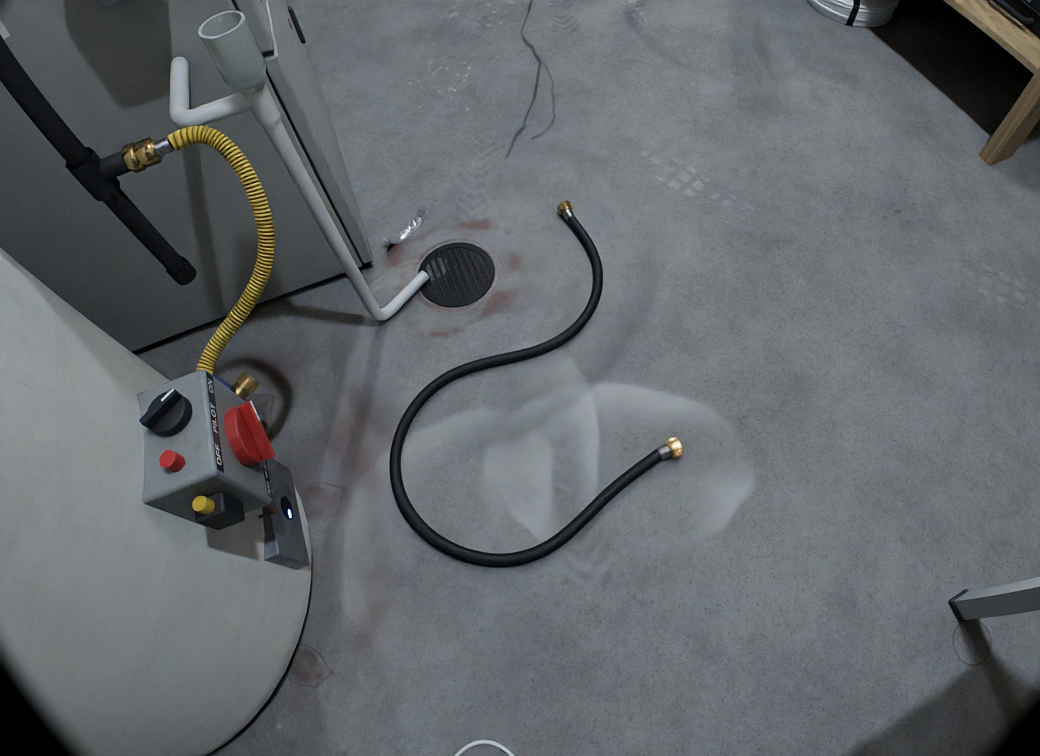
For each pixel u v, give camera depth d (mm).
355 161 1208
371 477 851
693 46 1366
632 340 951
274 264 940
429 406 907
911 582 731
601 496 805
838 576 744
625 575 764
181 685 483
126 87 606
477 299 1006
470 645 727
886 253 1019
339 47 1439
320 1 1575
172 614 458
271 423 904
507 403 903
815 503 798
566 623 737
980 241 1025
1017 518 760
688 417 877
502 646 725
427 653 724
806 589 739
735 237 1053
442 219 1110
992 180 1106
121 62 581
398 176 1177
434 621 745
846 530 775
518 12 1477
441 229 1097
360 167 1197
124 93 610
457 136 1231
